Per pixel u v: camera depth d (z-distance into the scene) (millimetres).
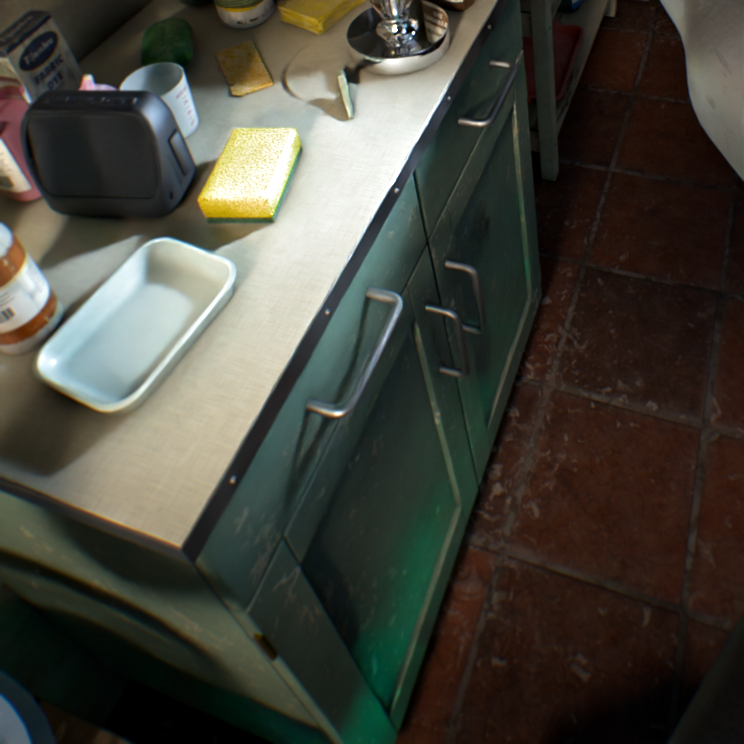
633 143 1990
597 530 1278
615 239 1750
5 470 532
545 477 1351
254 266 655
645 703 1097
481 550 1268
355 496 797
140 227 700
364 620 865
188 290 634
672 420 1416
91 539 613
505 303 1288
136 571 633
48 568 754
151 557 585
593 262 1705
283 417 619
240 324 610
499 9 963
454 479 1110
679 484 1325
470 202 1037
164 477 519
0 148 691
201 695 954
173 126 690
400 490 922
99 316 617
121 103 665
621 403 1449
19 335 590
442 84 830
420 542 1020
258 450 589
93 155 679
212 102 836
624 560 1240
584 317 1597
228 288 613
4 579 889
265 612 632
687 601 1192
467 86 940
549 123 1791
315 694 746
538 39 1652
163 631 764
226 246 675
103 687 1112
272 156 714
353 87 838
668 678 1117
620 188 1870
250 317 615
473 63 895
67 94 681
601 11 2243
